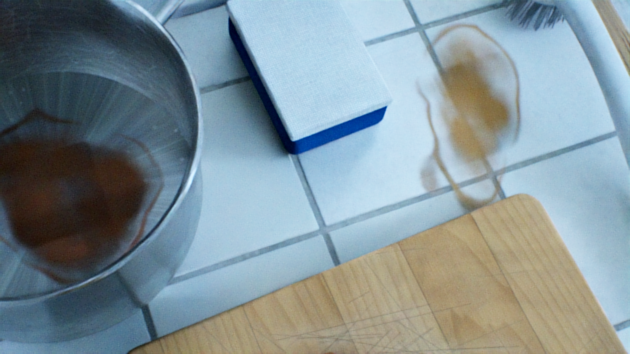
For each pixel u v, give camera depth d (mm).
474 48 505
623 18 1632
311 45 463
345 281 421
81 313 382
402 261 428
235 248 445
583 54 510
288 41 463
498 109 489
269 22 467
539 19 507
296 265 444
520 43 510
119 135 460
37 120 460
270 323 410
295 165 468
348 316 414
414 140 479
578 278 431
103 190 446
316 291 418
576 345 417
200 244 445
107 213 441
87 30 435
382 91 455
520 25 515
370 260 427
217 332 406
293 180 463
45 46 451
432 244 433
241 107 479
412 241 432
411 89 492
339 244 450
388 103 456
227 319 409
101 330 418
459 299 422
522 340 416
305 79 454
